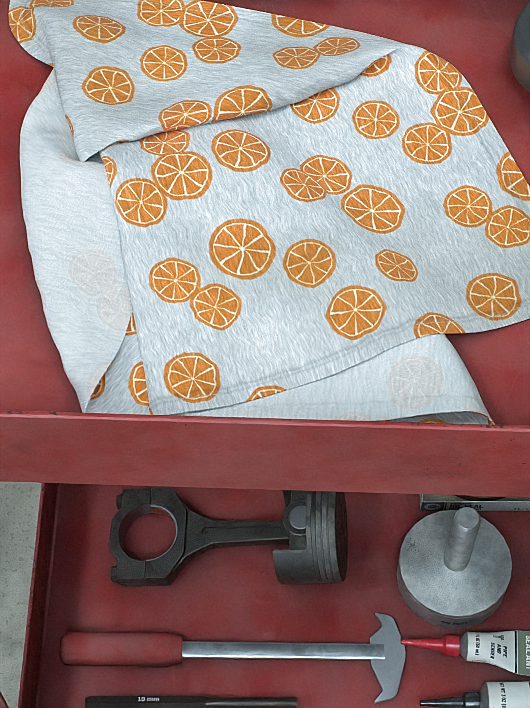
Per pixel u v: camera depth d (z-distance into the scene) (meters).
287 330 0.795
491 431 0.699
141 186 0.810
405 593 1.431
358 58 0.858
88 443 0.724
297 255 0.807
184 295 0.798
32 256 0.809
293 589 1.454
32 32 0.884
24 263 0.820
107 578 1.460
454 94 0.865
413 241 0.823
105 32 0.864
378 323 0.786
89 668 1.422
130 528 1.482
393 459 0.728
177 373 0.778
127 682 1.416
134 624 1.440
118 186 0.806
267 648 1.418
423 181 0.840
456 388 0.764
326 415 0.777
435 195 0.836
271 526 1.441
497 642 1.410
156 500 1.466
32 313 0.807
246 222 0.812
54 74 0.867
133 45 0.865
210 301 0.796
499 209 0.832
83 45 0.858
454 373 0.770
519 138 0.853
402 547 1.433
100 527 1.483
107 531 1.481
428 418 0.777
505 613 1.443
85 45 0.858
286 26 0.887
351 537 1.477
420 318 0.786
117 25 0.874
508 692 1.374
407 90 0.867
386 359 0.781
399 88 0.867
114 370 0.790
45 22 0.872
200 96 0.845
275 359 0.790
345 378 0.785
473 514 1.338
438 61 0.868
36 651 1.406
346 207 0.829
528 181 0.841
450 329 0.788
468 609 1.406
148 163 0.819
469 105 0.862
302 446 0.719
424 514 1.487
